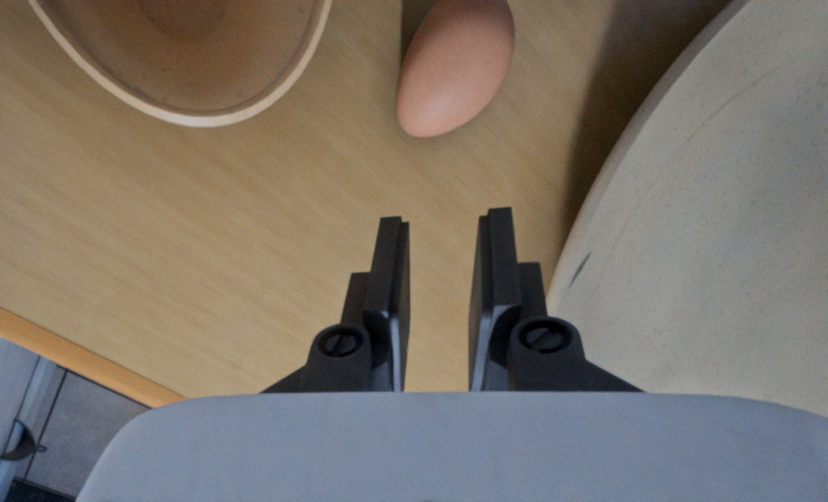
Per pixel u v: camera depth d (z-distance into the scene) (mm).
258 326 252
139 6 180
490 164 245
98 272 222
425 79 194
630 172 229
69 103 193
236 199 223
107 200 211
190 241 226
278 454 58
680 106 221
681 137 238
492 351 91
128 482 60
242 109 171
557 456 51
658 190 255
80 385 1050
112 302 230
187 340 246
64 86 191
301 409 61
